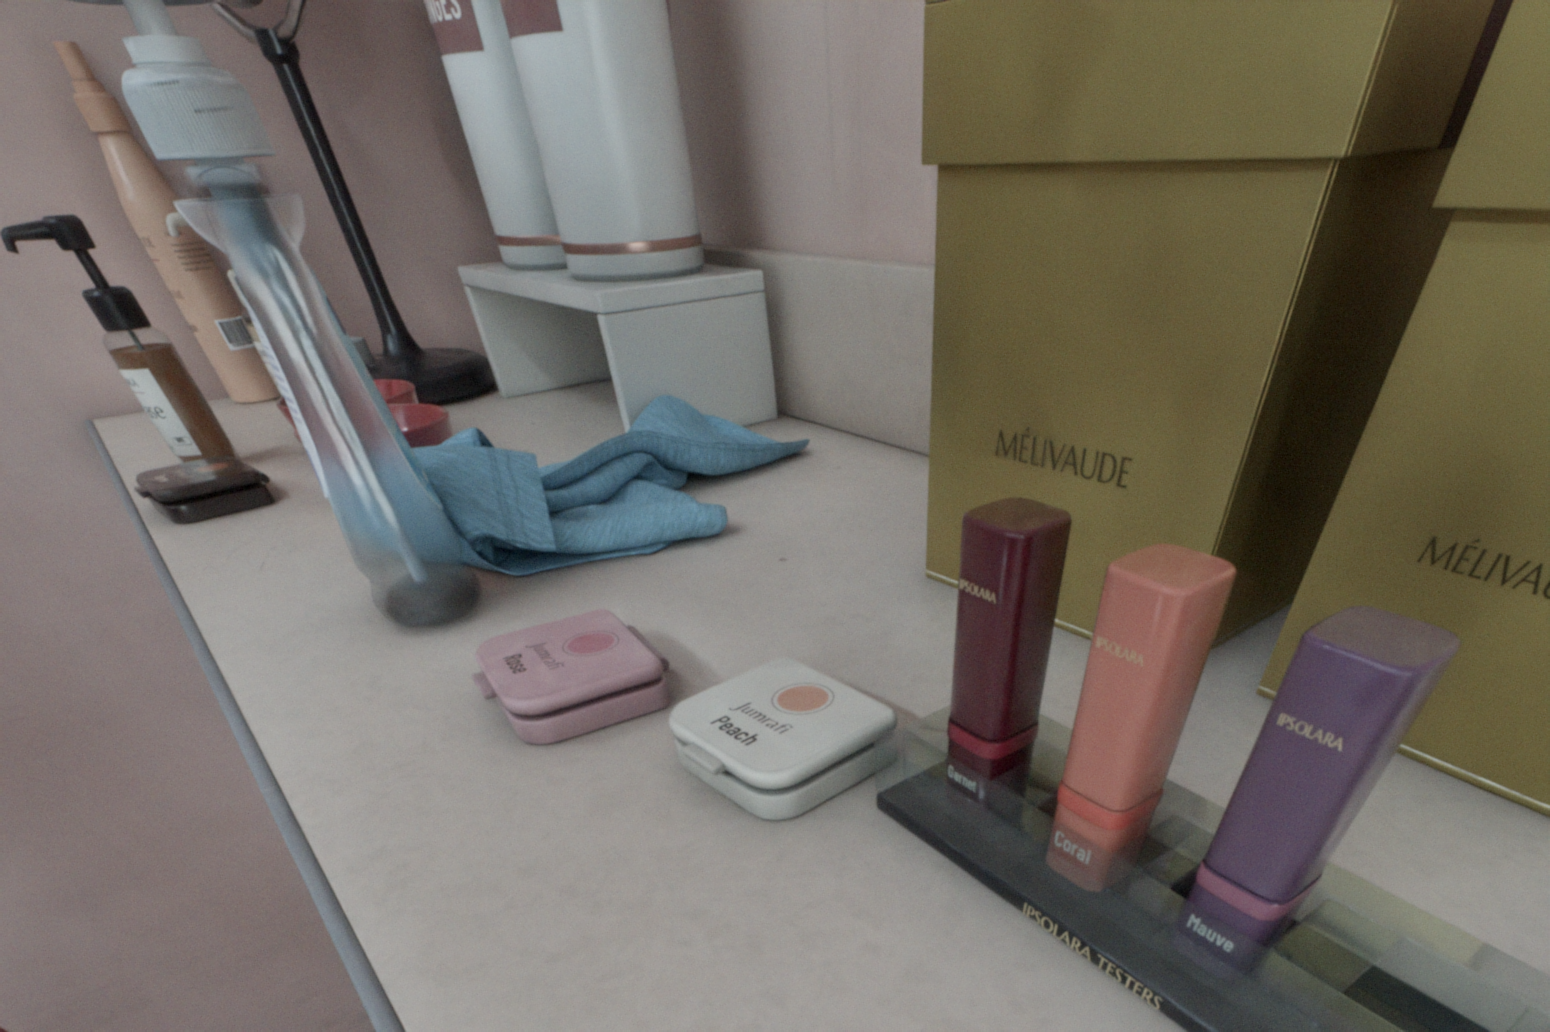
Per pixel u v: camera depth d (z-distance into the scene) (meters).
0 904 0.752
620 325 0.444
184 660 0.731
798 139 0.435
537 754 0.248
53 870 0.763
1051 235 0.224
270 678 0.291
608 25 0.382
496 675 0.249
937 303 0.262
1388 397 0.192
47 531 0.627
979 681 0.177
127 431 0.574
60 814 0.740
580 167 0.419
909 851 0.208
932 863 0.205
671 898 0.198
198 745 0.777
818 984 0.177
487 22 0.431
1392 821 0.210
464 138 0.645
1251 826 0.139
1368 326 0.223
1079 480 0.258
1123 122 0.194
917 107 0.373
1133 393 0.230
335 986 1.034
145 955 0.862
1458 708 0.213
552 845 0.215
